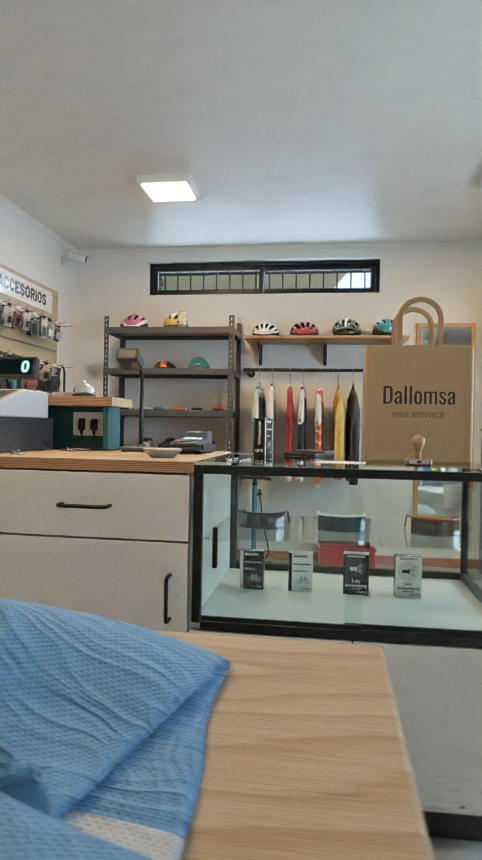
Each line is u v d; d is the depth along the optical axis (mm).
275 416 4559
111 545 1550
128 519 1544
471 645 1423
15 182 3527
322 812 171
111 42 2206
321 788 182
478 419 4477
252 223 4183
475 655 1422
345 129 2830
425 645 1446
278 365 4690
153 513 1534
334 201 3743
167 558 1529
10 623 230
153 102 2622
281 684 257
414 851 155
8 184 3558
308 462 1570
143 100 2607
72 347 4895
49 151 3115
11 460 1589
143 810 164
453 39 2145
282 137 2923
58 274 4611
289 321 4678
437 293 4518
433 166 3207
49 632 234
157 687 221
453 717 1429
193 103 2626
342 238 4473
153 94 2558
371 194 3616
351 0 1960
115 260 4879
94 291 4904
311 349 4654
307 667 276
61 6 2012
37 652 222
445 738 1432
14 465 1588
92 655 228
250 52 2254
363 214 3959
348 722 224
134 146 3047
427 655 1438
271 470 1491
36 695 206
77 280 4925
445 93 2499
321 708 236
